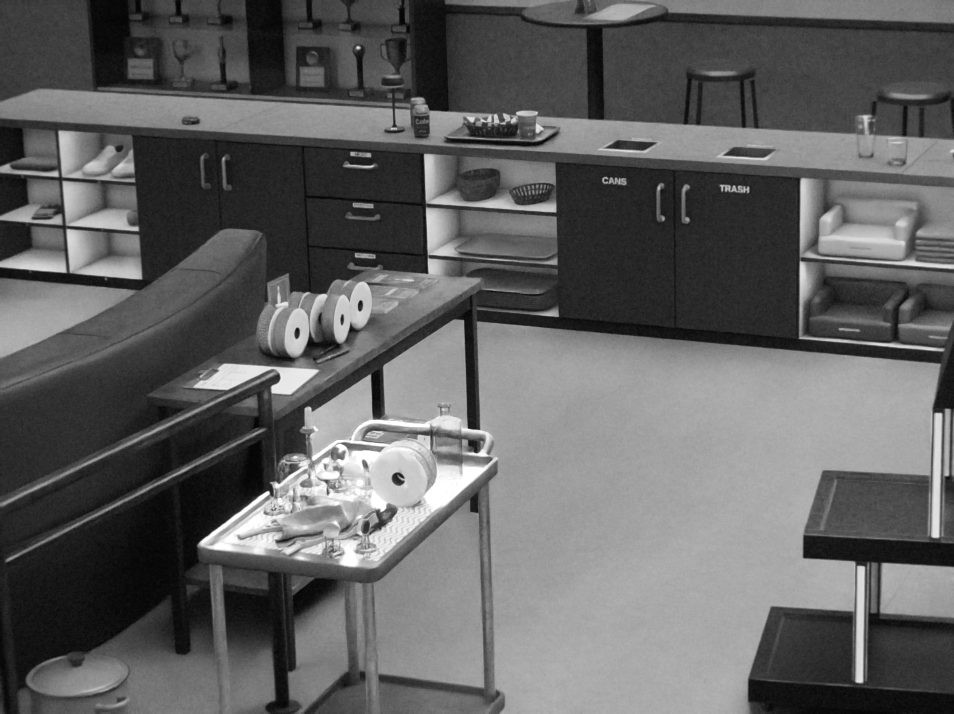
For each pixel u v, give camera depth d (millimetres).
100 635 6833
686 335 9523
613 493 7923
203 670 6693
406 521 5606
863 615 6134
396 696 6171
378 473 5687
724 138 9651
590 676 6580
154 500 6862
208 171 10153
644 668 6619
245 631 6940
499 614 7003
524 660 6693
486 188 9796
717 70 12622
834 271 9559
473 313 7598
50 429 6356
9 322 10063
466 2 13837
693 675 6567
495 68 13880
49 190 10918
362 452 5984
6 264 10770
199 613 7075
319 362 6792
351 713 6084
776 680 6241
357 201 9913
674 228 9406
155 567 7009
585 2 12597
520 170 9973
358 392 9024
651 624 6902
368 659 5378
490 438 6011
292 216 10053
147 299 6886
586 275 9600
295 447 7983
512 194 9714
